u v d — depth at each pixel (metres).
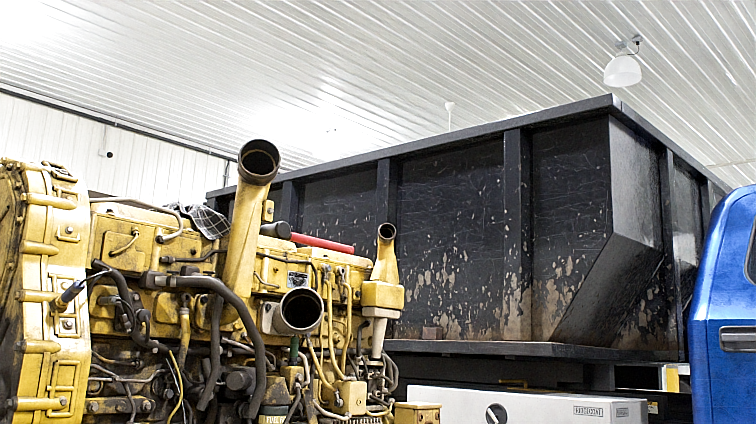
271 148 1.750
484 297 3.565
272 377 1.750
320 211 4.654
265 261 1.841
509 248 3.433
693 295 2.999
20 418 1.191
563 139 3.425
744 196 2.997
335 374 2.107
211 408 1.670
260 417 1.715
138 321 1.524
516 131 3.551
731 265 2.899
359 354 2.069
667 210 3.663
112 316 1.507
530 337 3.314
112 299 1.437
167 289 1.638
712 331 2.839
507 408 3.287
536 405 3.183
